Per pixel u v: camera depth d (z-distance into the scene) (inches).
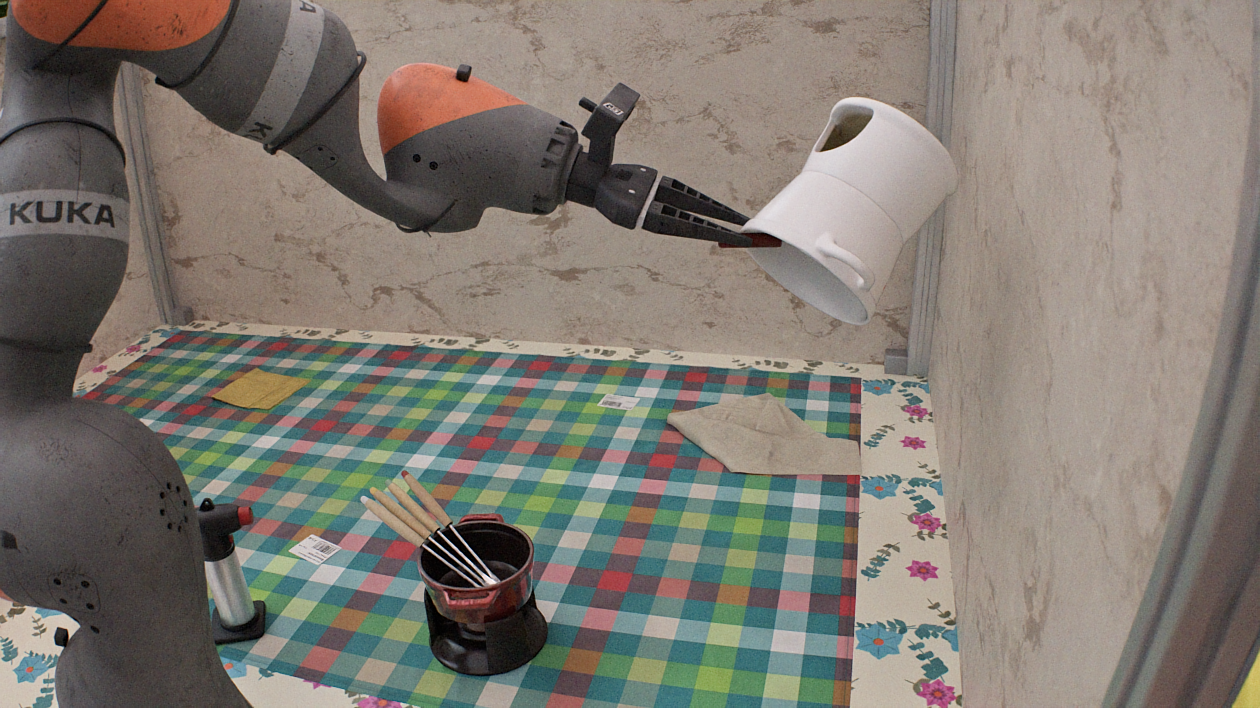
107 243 23.47
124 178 24.74
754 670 36.96
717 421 54.04
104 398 63.03
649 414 58.49
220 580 37.68
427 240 68.50
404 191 32.33
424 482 51.62
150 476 23.32
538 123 32.60
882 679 35.96
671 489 50.27
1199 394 13.96
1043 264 27.54
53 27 21.48
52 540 20.98
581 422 57.79
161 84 26.05
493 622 36.19
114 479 22.18
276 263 72.80
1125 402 18.32
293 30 26.94
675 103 59.58
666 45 57.99
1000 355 34.50
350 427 58.00
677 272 64.87
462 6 59.86
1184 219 14.98
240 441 56.52
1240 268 9.50
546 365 65.93
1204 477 10.59
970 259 44.31
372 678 36.88
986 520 34.46
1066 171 24.62
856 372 63.23
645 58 58.70
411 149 31.95
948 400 49.71
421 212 32.37
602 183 32.86
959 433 44.34
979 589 34.18
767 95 57.90
